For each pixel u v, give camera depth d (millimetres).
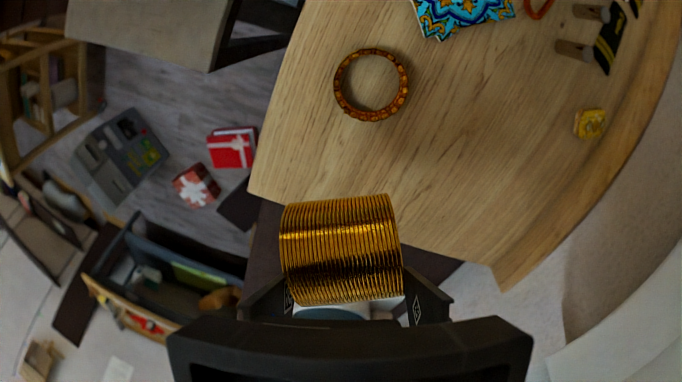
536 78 216
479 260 398
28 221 1105
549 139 259
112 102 1057
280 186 308
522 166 285
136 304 1068
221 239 1696
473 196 314
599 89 208
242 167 1261
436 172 294
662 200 137
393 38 208
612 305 172
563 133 252
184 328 52
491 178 297
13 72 358
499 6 168
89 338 982
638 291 86
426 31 191
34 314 700
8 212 916
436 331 58
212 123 1181
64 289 1075
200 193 1322
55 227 1253
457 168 290
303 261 120
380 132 266
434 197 316
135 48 219
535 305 299
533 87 223
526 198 316
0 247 664
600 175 242
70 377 634
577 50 157
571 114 235
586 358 105
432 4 176
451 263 478
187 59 238
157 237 1739
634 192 186
